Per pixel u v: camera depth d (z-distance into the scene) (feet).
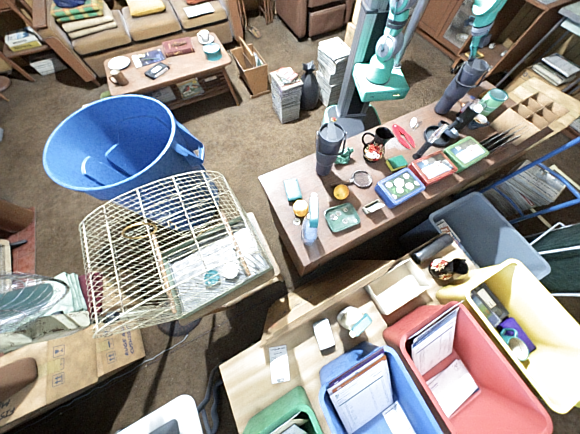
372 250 5.050
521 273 2.501
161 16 6.794
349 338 2.747
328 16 8.018
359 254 5.006
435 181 2.779
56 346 2.856
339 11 8.058
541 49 6.863
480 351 2.299
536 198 4.200
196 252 2.742
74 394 3.502
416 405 2.050
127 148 4.236
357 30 3.990
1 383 2.304
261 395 2.496
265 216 5.390
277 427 1.872
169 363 4.085
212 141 6.401
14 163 5.994
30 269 4.775
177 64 5.604
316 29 8.206
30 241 5.043
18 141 6.327
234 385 2.532
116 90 5.158
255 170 5.976
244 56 6.967
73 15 5.918
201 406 2.857
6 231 5.001
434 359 2.513
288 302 3.725
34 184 5.715
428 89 7.488
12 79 7.492
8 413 2.482
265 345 2.481
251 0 9.341
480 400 2.420
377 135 2.732
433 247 3.088
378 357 2.052
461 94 3.006
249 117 6.833
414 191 2.620
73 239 5.090
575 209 5.560
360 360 2.081
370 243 5.121
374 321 2.832
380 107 7.085
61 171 3.115
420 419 2.098
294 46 8.495
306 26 8.371
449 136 3.149
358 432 2.354
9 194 5.581
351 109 5.506
